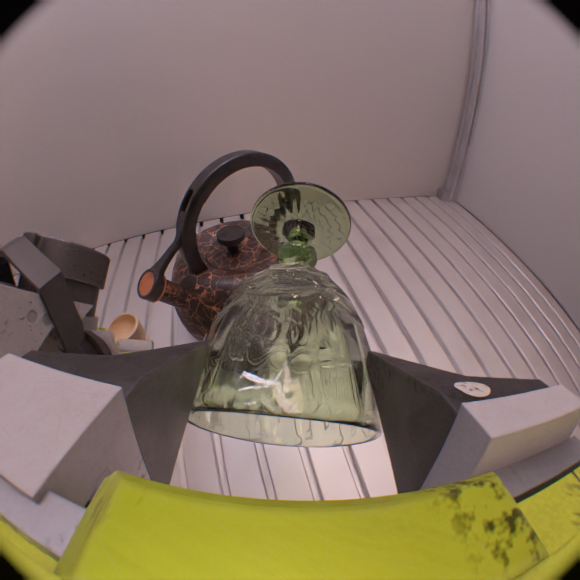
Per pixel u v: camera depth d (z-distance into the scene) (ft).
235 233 0.959
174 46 1.008
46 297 0.315
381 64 1.336
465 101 1.576
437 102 1.584
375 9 1.021
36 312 0.300
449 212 2.051
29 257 0.310
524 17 0.634
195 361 0.285
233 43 1.094
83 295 0.428
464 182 2.043
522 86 1.057
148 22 0.834
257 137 1.578
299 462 0.846
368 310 1.321
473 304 1.336
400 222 1.891
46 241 0.358
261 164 0.852
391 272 1.560
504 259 1.630
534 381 0.172
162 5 0.779
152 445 0.168
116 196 1.556
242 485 0.784
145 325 1.268
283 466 0.836
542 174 1.233
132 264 1.591
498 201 1.727
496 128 1.480
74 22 0.610
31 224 1.397
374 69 1.360
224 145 1.559
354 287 1.429
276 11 0.986
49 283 0.320
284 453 0.869
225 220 1.903
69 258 0.386
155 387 0.182
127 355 0.212
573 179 0.989
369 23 1.102
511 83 1.134
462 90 1.510
